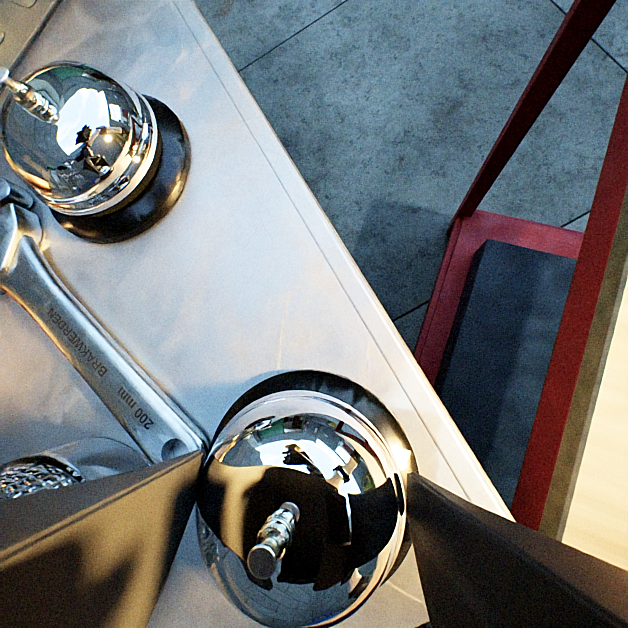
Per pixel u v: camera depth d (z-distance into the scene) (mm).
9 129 131
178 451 139
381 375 129
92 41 193
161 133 158
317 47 1219
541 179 980
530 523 158
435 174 1046
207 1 1366
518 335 689
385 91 1132
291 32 1254
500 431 664
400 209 1048
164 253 158
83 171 132
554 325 679
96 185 138
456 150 1046
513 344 688
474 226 844
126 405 138
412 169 1064
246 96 165
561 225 947
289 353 138
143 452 134
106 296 160
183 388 144
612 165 189
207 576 128
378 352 131
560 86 1018
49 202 147
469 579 64
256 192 154
